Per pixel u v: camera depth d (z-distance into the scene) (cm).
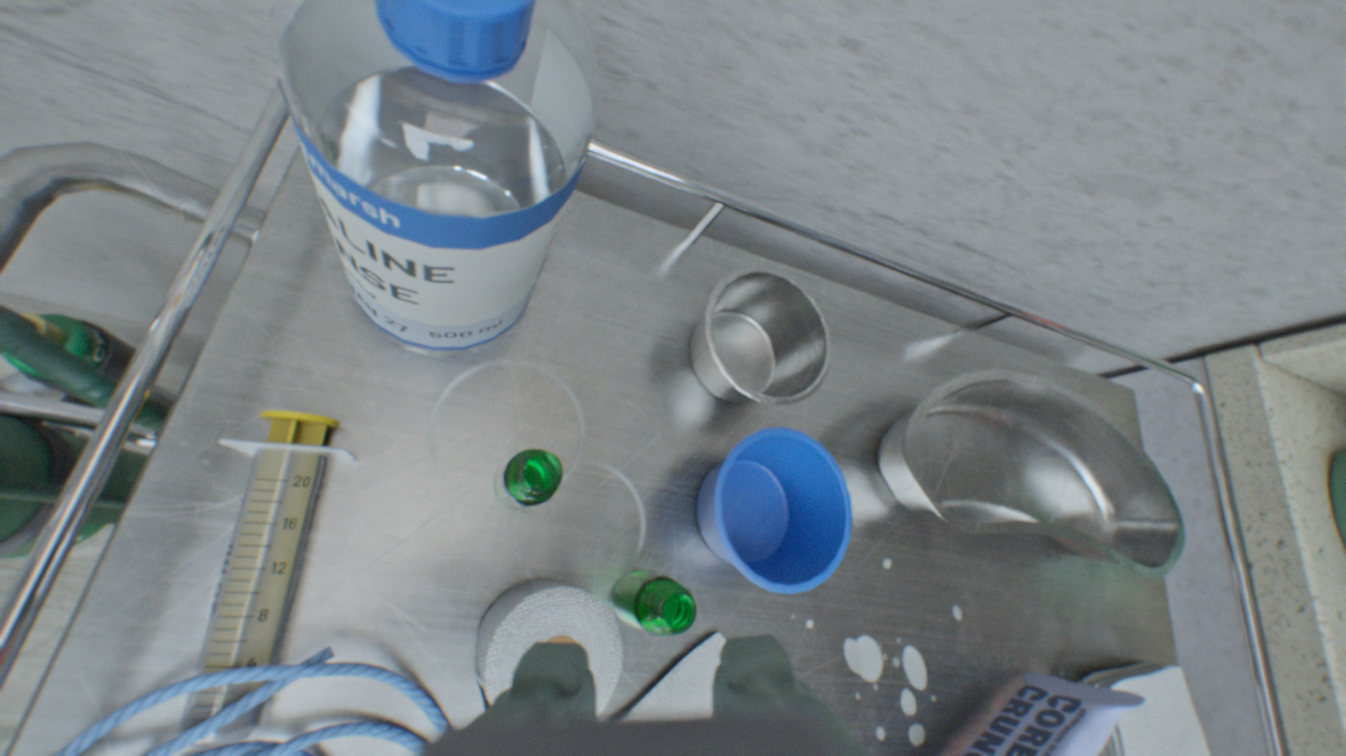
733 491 28.5
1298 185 29.3
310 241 24.2
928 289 44.0
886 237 38.3
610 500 26.1
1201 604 42.5
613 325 28.6
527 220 15.7
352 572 21.5
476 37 11.8
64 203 49.9
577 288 28.5
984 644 32.0
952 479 34.5
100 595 18.6
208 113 35.6
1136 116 26.7
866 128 29.6
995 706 31.1
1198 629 42.2
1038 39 23.8
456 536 23.2
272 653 18.8
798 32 25.0
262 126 20.2
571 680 12.4
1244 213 31.7
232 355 21.9
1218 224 32.8
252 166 19.7
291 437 20.2
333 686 20.3
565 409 26.5
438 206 13.7
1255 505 40.7
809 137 30.7
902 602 30.7
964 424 36.2
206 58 31.2
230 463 20.9
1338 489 40.6
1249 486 41.3
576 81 14.3
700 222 30.1
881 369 34.9
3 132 40.7
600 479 26.2
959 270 40.9
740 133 31.1
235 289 22.6
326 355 23.2
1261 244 33.9
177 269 60.8
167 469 20.2
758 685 12.4
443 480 23.6
